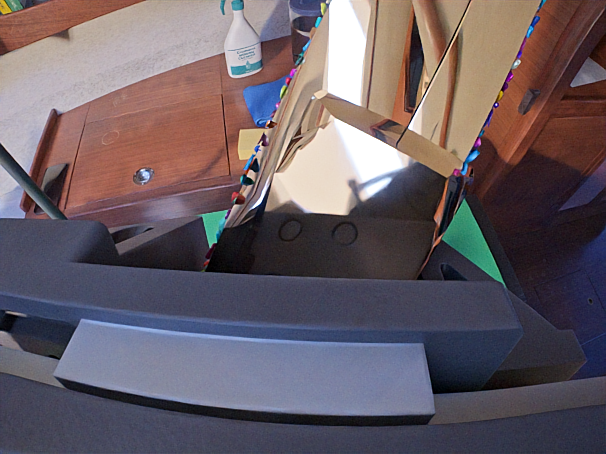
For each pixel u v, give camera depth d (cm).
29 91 81.0
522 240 159.3
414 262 6.1
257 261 6.7
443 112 6.7
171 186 76.0
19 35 59.0
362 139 5.9
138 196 74.6
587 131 92.4
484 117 6.6
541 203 133.6
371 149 5.9
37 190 38.6
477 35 6.2
